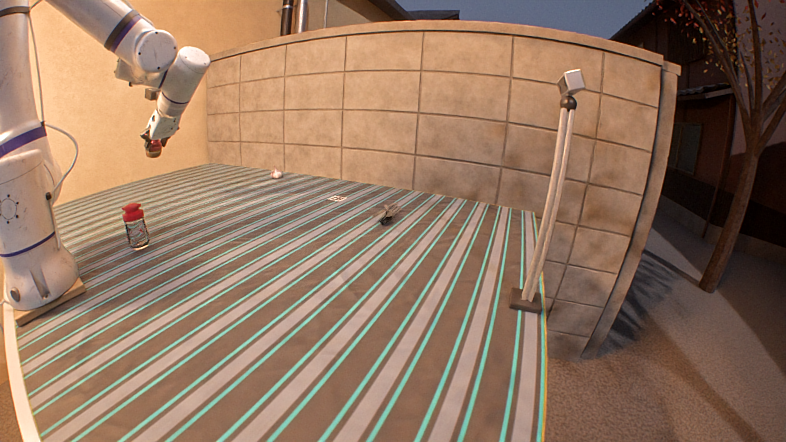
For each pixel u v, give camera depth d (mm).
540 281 585
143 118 1425
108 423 189
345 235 761
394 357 382
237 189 1129
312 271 583
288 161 1673
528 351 391
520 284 573
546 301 1355
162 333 355
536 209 1246
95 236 613
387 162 1448
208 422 244
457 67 1176
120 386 244
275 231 756
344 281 557
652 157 992
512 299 502
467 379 346
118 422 197
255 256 620
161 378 280
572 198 1166
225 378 309
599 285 1221
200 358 330
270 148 1696
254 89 1608
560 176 414
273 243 688
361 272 593
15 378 156
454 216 954
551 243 1264
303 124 1557
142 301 412
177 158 1760
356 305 489
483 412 295
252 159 1781
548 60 1019
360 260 641
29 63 263
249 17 1951
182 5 1369
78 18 267
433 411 299
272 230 761
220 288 492
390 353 389
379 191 1189
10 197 226
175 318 393
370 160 1478
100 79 1055
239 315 430
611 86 944
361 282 558
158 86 572
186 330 374
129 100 1290
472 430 272
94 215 761
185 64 568
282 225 798
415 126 1338
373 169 1488
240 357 348
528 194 1241
